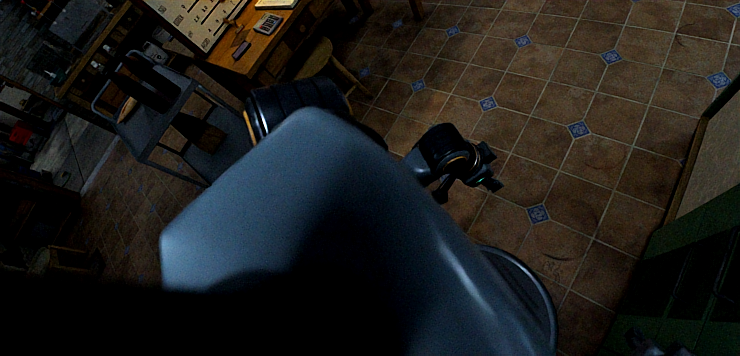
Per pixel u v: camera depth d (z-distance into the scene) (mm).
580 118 1282
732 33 1125
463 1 1856
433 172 458
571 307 1041
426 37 1863
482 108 1506
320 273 132
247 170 183
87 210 3079
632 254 1020
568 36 1456
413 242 122
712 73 1110
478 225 1295
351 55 2098
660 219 1020
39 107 6449
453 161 433
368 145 154
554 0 1574
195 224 185
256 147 189
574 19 1478
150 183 2635
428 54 1799
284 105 262
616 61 1306
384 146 281
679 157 1062
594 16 1437
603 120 1237
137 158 1313
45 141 5269
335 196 147
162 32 2962
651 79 1210
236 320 59
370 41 2073
